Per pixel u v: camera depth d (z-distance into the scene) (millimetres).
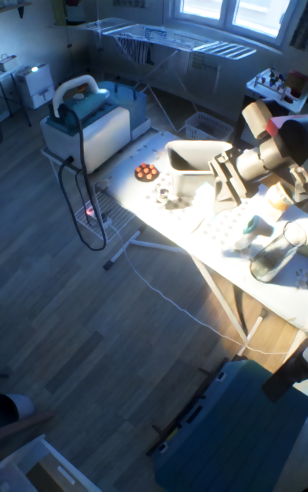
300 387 941
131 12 1990
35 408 1194
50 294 1551
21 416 991
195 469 556
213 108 2484
